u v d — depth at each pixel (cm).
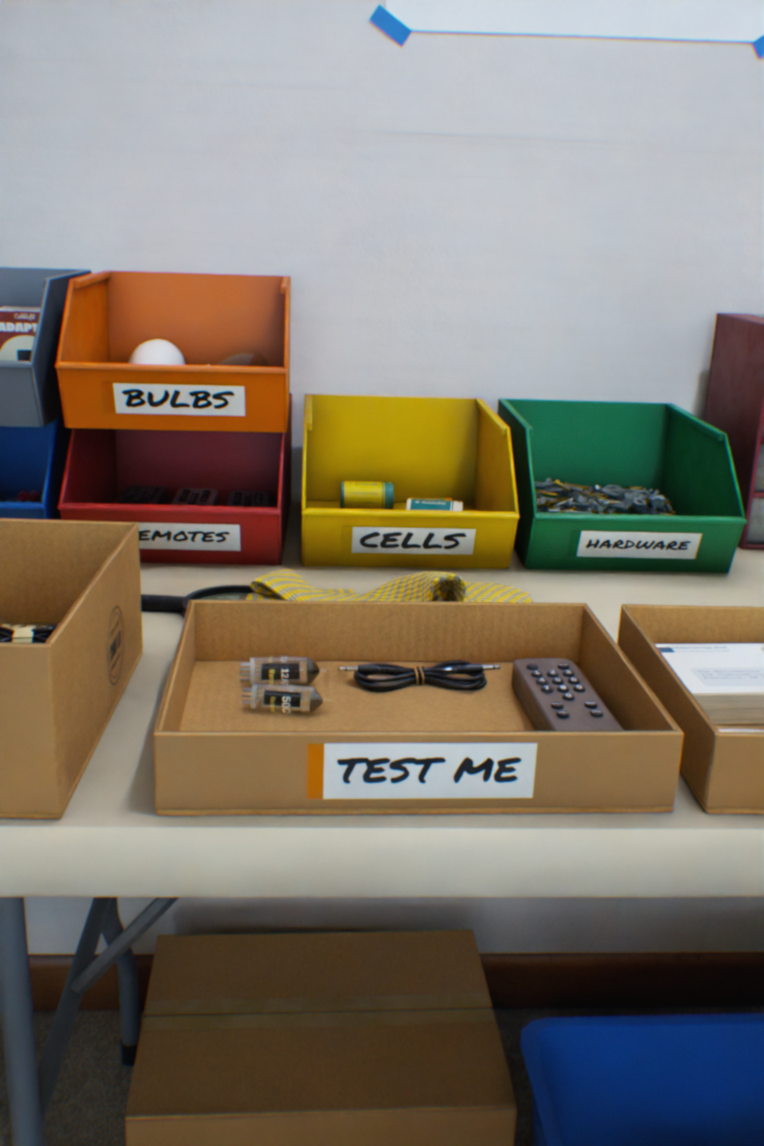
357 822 63.1
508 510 109.5
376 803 63.7
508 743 63.1
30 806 61.9
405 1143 115.3
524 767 63.6
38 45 118.2
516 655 85.5
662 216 126.9
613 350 131.4
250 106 121.1
